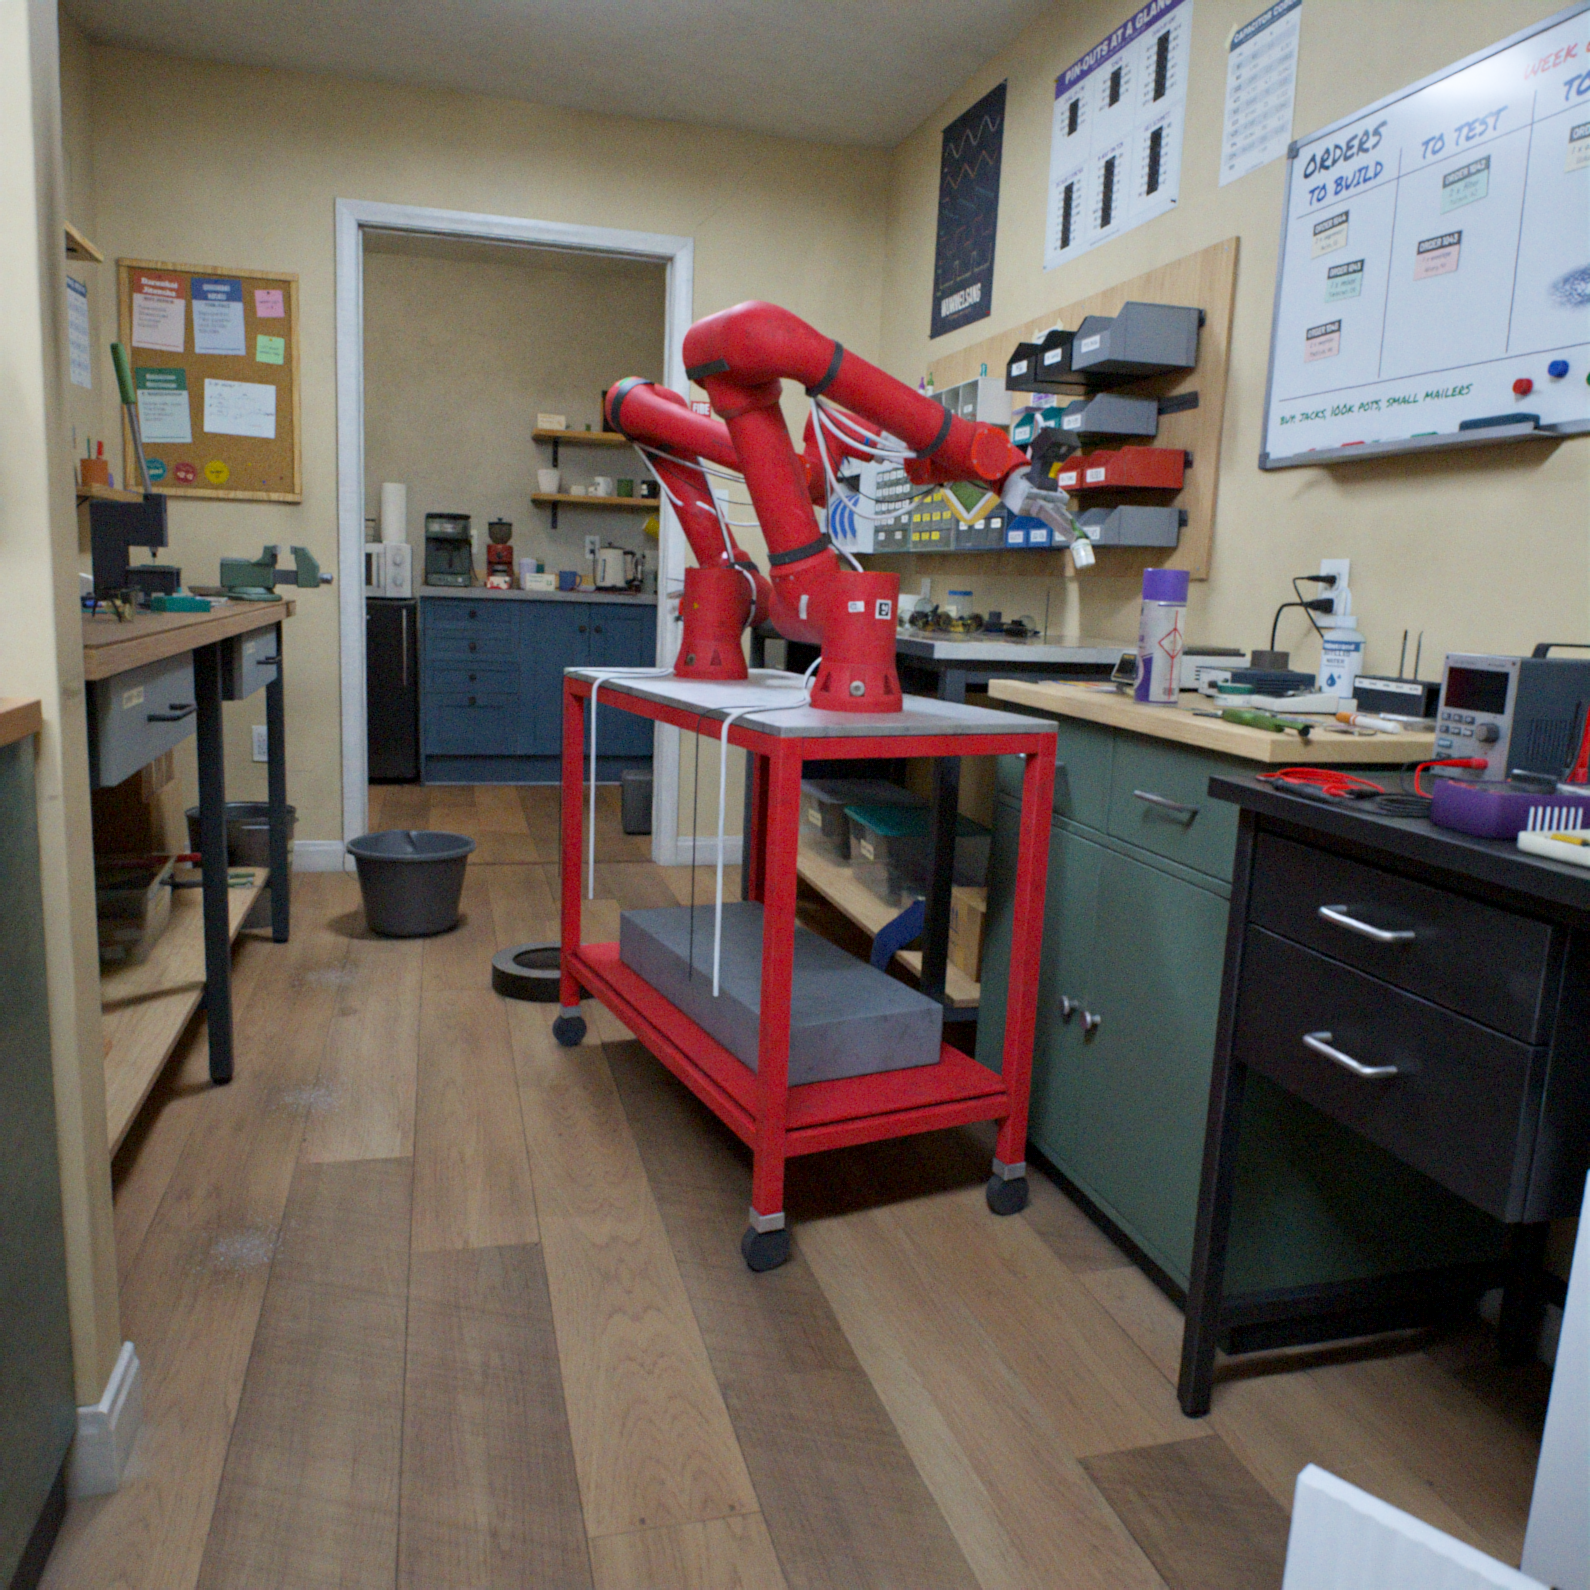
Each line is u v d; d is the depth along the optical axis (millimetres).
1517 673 1381
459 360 6081
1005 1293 1826
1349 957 1274
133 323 3727
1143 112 2698
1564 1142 1085
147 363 3756
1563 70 1667
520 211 3967
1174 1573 1307
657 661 4382
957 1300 1802
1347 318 2080
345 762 4099
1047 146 3131
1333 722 1745
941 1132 2361
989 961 2334
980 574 3508
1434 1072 1163
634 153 4026
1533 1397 1625
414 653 5724
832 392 1872
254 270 3782
